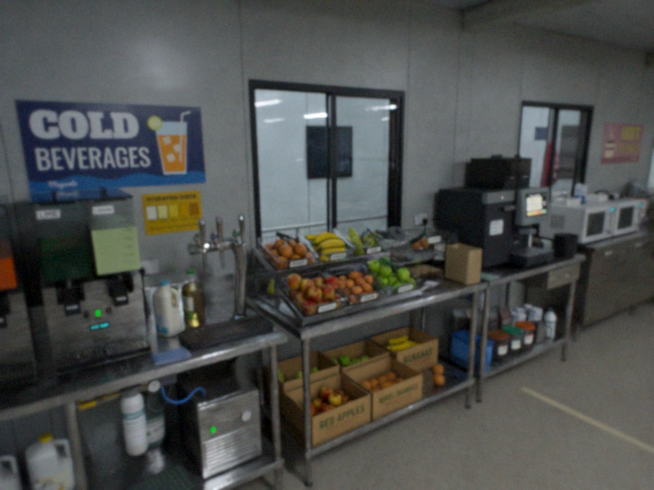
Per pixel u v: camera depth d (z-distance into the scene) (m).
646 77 4.879
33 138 1.934
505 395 3.182
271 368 2.114
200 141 2.333
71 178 2.041
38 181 1.973
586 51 4.152
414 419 2.916
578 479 2.379
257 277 2.628
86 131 2.039
